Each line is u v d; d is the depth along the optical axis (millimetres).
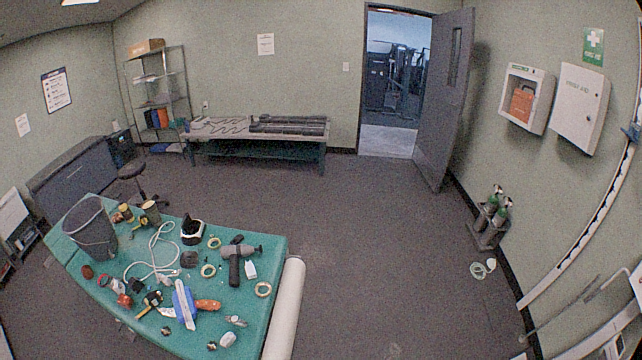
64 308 660
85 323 673
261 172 2528
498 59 1250
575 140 496
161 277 639
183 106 2851
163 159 2884
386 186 2267
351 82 2413
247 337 557
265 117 2550
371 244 1588
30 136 1048
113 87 2575
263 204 2021
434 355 777
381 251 1521
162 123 2722
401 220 1803
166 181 2349
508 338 675
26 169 1019
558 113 614
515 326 716
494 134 1482
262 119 2565
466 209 1866
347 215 1887
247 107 2763
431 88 2118
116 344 671
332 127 2770
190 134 2361
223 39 2264
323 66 2353
